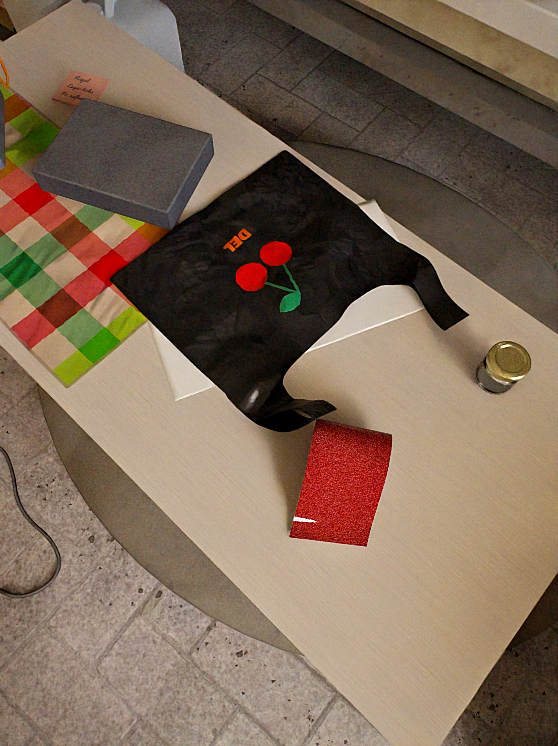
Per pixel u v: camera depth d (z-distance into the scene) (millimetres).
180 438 710
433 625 625
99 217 848
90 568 1030
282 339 762
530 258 1047
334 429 655
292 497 681
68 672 962
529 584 643
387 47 972
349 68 1563
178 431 714
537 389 740
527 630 804
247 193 862
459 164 1425
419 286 777
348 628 623
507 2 588
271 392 723
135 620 996
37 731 927
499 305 791
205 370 743
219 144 909
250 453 703
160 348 760
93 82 959
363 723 935
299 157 899
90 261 816
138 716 937
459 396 735
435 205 1096
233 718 936
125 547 852
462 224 1078
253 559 652
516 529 667
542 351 762
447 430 716
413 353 760
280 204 857
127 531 849
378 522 670
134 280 797
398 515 673
